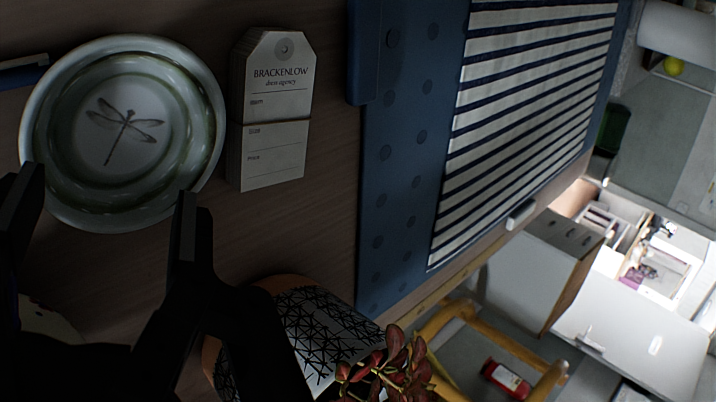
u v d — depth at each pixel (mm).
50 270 190
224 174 248
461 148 422
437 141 391
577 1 485
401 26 292
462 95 383
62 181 169
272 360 117
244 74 210
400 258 437
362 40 257
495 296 2784
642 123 3044
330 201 328
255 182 243
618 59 752
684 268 7864
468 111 401
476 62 375
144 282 237
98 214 184
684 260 6705
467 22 345
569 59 539
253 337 120
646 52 888
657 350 3039
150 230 226
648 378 2820
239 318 126
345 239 363
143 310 244
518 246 2642
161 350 102
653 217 5542
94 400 85
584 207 5655
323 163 304
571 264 2413
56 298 198
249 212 274
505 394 2947
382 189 361
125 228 191
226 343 135
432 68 338
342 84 284
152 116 191
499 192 544
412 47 310
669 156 2965
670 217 3096
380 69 296
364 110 306
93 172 181
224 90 224
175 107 196
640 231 5075
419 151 377
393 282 450
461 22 339
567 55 528
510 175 547
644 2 740
